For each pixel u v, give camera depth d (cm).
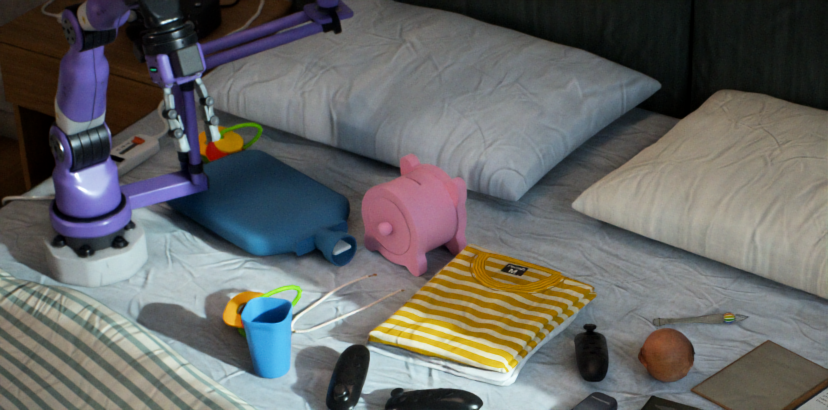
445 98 317.0
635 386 274.0
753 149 303.0
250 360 277.9
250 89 327.4
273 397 270.5
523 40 335.4
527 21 349.9
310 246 298.5
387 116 316.9
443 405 263.5
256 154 316.5
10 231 305.9
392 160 317.7
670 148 307.6
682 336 272.1
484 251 294.9
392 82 321.0
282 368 273.3
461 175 310.5
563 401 270.8
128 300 290.3
